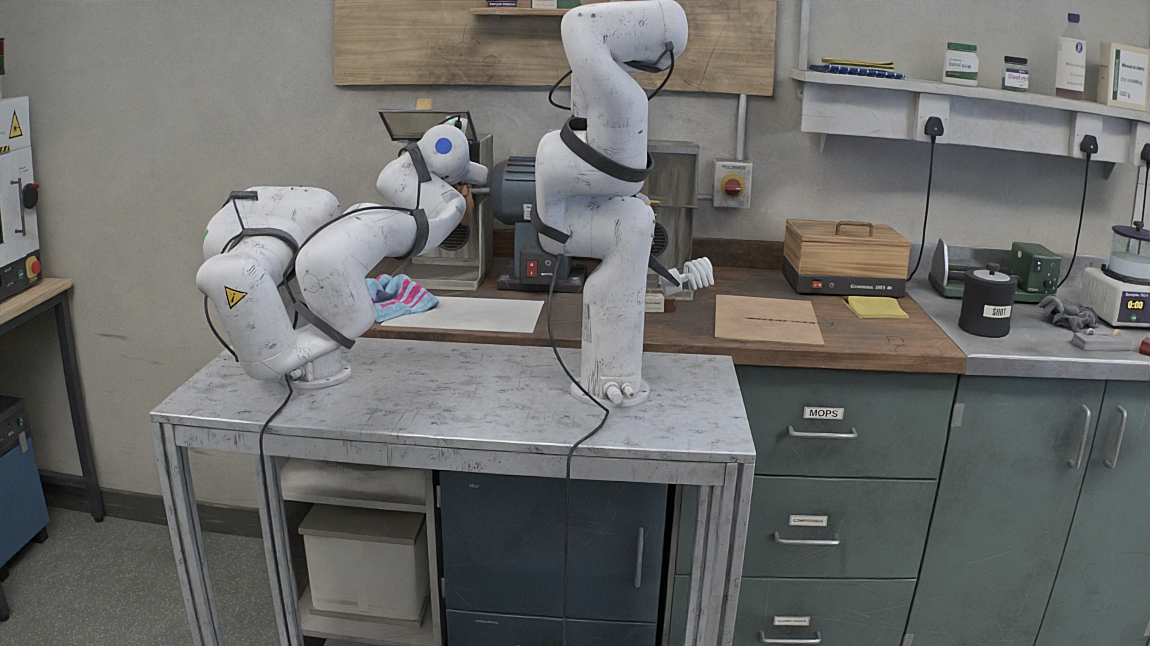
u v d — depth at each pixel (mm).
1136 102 1923
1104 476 1753
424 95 2202
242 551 2536
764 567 1865
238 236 1239
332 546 2024
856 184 2194
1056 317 1853
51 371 2520
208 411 1321
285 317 1150
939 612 1877
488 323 1777
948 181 2173
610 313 1366
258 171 2287
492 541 1890
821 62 2111
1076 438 1731
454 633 1972
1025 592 1851
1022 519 1795
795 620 1900
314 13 2154
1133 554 1808
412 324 1757
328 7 2147
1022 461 1755
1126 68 1904
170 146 2281
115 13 2175
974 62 1938
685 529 1848
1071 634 1882
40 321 2471
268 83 2215
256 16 2163
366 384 1453
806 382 1734
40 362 2514
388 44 2147
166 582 2340
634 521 1851
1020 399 1714
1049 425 1727
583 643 1956
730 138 2184
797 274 2027
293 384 1424
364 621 2079
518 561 1900
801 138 2171
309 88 2213
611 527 1859
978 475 1770
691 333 1755
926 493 1790
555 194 1299
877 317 1884
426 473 1870
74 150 2300
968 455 1758
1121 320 1844
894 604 1876
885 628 1897
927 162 2163
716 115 2170
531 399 1418
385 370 1516
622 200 1342
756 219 2240
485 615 1950
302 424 1295
